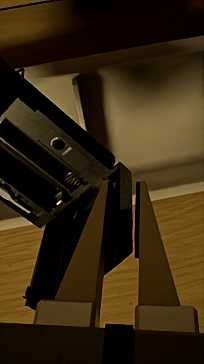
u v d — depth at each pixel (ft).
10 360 0.319
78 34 0.885
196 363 0.309
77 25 0.876
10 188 0.698
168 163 1.046
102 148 0.661
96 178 0.662
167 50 0.830
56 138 0.619
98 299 0.463
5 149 0.685
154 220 0.513
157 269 0.454
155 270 0.453
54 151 0.634
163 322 0.394
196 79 0.957
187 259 1.231
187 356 0.314
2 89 0.564
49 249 0.722
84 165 0.648
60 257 0.692
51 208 0.717
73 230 0.729
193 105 0.987
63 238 0.734
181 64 0.934
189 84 0.961
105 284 1.237
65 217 0.760
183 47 0.831
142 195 0.550
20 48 0.884
